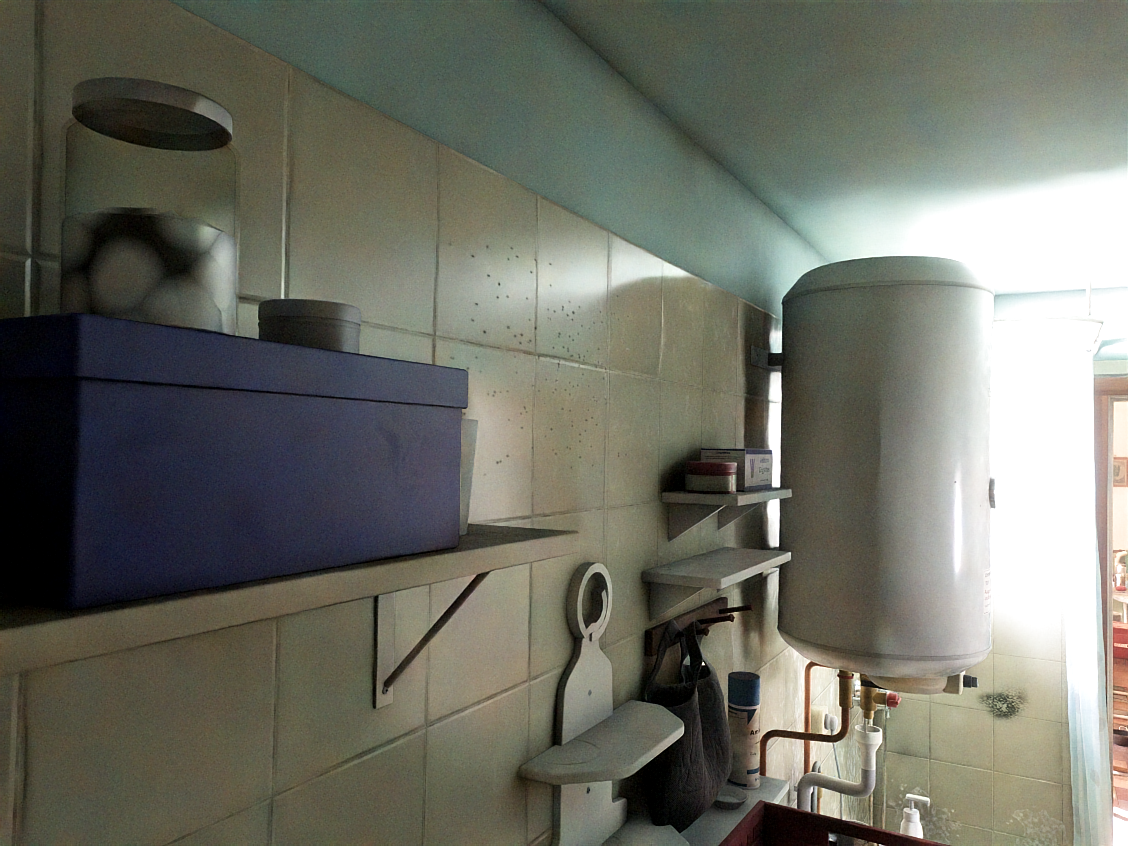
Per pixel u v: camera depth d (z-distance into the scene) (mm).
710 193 1626
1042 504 2932
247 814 684
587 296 1182
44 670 545
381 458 578
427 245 875
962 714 3037
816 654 1776
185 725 634
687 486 1420
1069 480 2603
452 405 641
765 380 1942
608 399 1242
